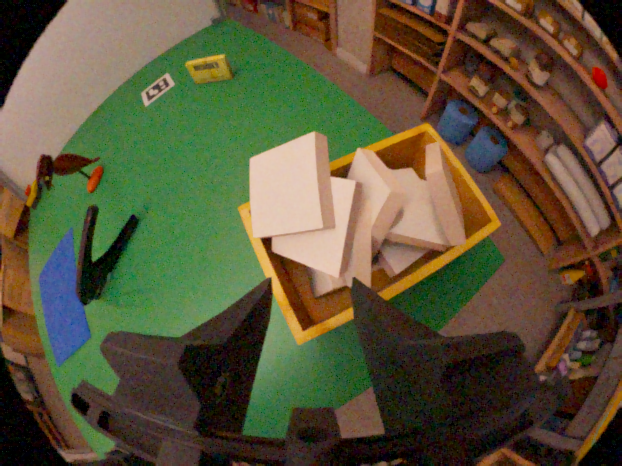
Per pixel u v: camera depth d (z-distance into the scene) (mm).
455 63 929
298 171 188
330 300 285
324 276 228
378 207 194
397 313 87
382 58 1313
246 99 405
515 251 1041
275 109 391
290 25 1622
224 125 389
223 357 65
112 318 297
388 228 207
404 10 906
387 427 73
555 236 1029
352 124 371
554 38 360
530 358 864
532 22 384
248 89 414
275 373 271
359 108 382
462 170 232
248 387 83
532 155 789
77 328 288
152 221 343
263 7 1666
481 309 976
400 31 939
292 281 294
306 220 184
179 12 436
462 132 1126
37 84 176
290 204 192
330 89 399
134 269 320
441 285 291
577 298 845
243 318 81
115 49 384
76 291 257
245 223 228
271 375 270
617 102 241
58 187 405
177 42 527
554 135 756
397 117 1311
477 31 624
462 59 926
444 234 228
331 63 1494
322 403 257
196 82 430
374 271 292
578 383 520
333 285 216
